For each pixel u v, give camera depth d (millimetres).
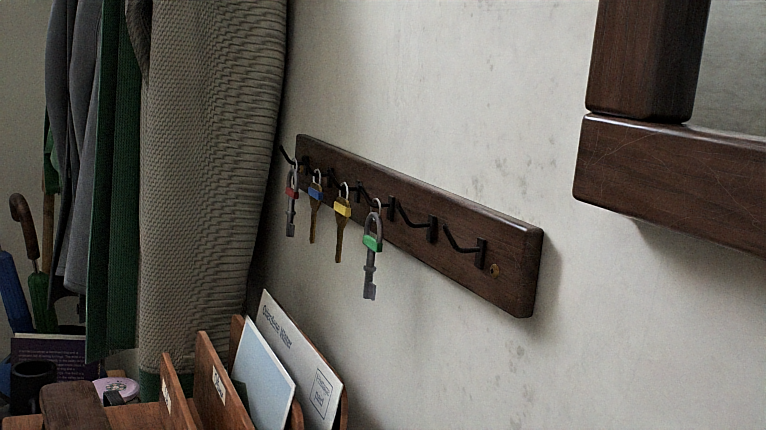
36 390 1179
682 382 329
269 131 792
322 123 711
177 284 772
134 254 839
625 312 360
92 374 1394
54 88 1270
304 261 755
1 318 1931
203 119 762
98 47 1229
